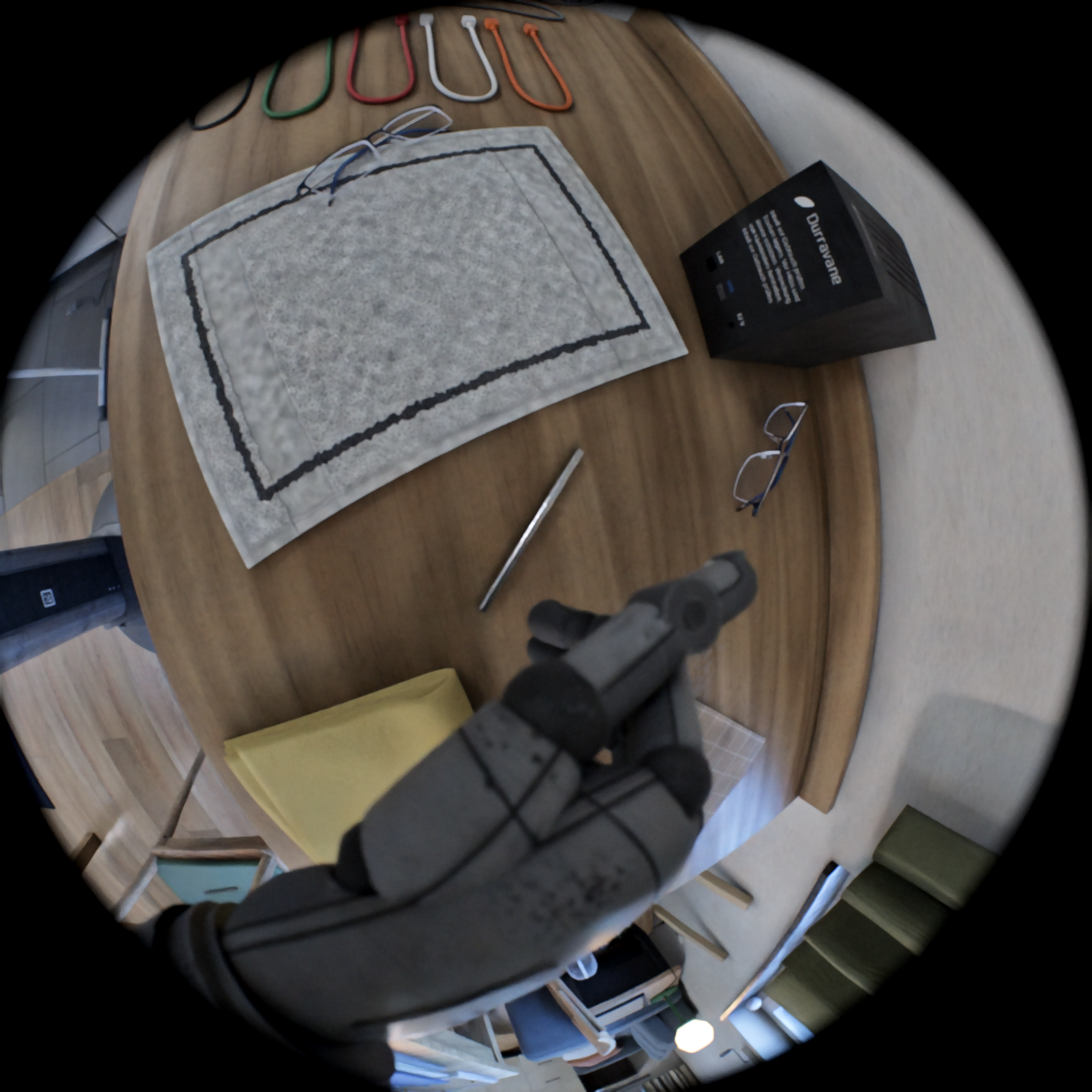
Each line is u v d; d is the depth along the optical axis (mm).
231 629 171
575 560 237
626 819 51
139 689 673
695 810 57
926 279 159
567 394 218
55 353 421
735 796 342
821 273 142
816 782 380
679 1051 1228
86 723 578
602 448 234
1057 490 102
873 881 187
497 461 214
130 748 651
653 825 51
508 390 206
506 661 229
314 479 178
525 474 220
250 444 162
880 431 273
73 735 547
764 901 524
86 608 406
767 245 165
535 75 171
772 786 372
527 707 61
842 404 278
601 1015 744
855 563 309
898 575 287
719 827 344
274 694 183
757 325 203
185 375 141
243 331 150
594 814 52
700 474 263
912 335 163
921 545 255
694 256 224
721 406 265
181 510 154
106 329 496
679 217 236
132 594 552
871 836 305
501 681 230
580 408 226
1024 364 103
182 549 157
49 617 296
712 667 291
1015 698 146
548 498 221
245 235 135
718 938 707
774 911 489
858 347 213
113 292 479
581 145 199
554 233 201
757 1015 577
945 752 221
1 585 191
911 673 276
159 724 700
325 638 192
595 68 185
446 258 182
